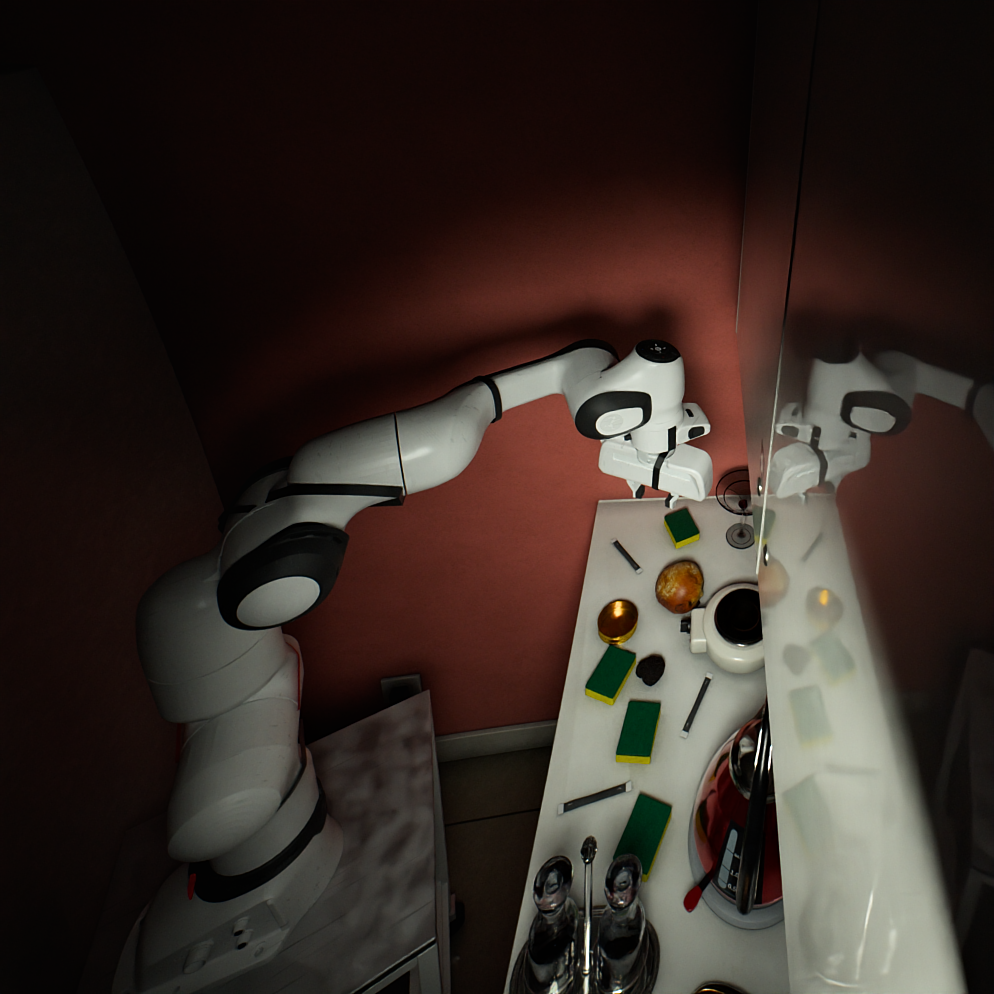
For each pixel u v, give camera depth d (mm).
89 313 1175
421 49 1206
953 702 287
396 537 1708
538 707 2066
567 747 1289
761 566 899
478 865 1915
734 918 1118
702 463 1185
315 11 1168
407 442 942
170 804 995
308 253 1353
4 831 1159
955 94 295
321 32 1182
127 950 1176
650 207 1382
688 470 1167
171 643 915
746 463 1740
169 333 1401
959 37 293
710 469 1204
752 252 1136
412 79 1226
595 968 1076
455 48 1210
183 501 1388
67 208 1137
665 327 1521
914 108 346
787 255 751
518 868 1912
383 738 1392
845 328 475
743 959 1097
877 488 392
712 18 1228
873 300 408
